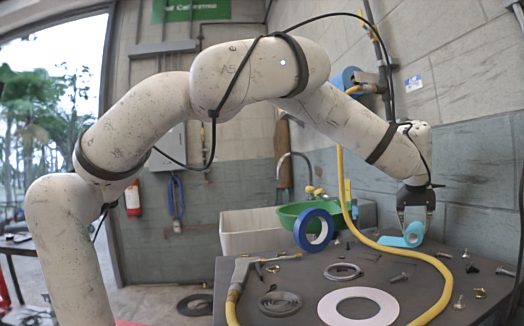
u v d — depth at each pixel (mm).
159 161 2082
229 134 2313
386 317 291
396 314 292
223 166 2297
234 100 266
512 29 273
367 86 655
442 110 512
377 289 378
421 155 399
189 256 2217
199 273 2228
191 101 322
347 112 379
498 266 305
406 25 578
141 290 1983
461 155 466
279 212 827
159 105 296
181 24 2243
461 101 448
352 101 388
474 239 423
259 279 493
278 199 2382
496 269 305
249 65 263
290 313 346
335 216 736
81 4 1864
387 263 487
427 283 361
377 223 844
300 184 1772
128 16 2137
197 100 279
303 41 294
